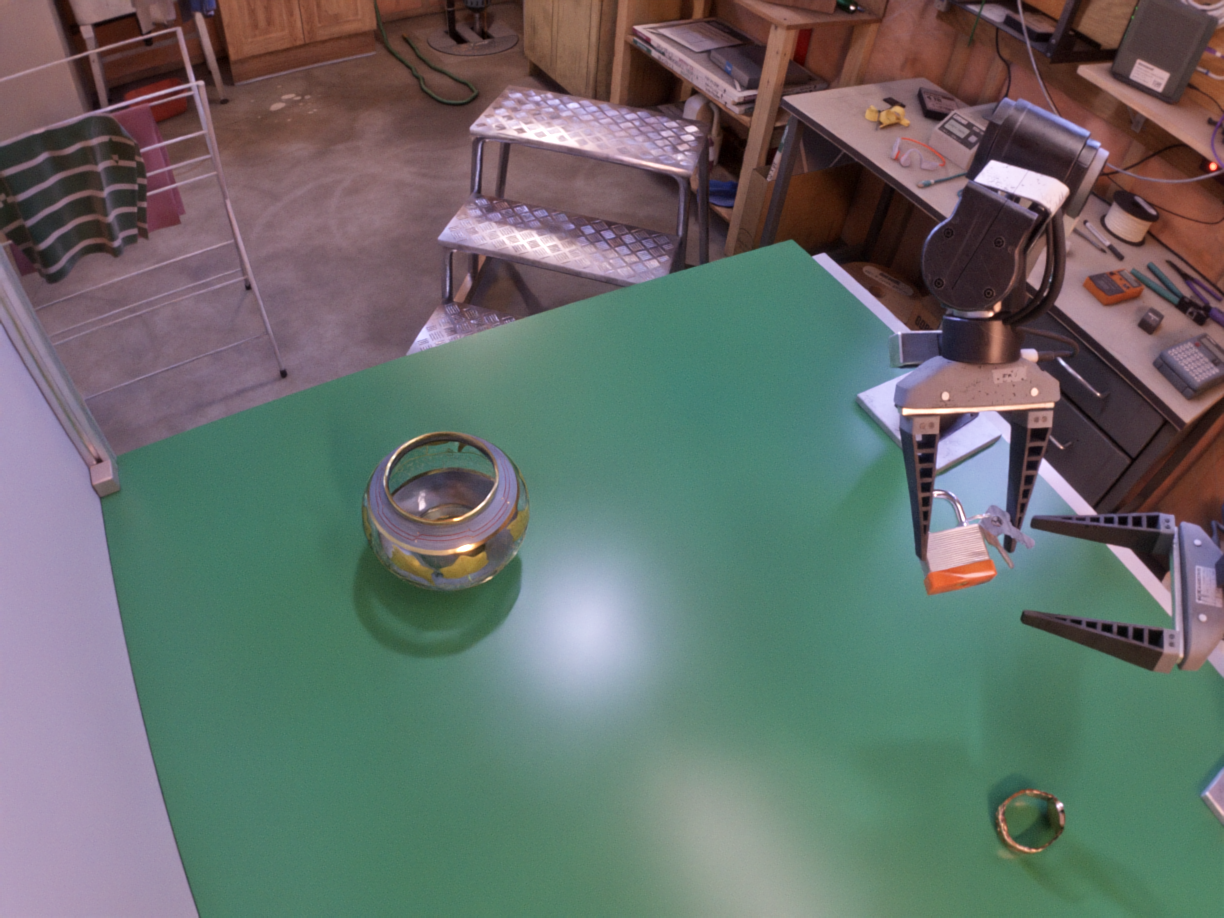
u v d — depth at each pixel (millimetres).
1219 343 1406
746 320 1123
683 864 653
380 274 2497
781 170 2033
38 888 354
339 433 937
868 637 810
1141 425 1345
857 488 939
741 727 740
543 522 877
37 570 565
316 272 2487
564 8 2963
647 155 1933
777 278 1193
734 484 930
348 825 652
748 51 2462
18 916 320
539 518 880
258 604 783
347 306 2389
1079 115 1739
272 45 3263
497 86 3423
